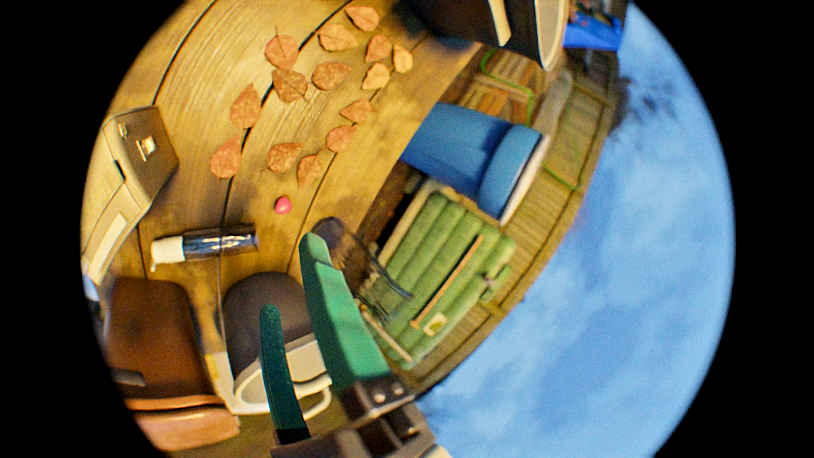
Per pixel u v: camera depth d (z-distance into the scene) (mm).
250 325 170
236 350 142
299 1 55
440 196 1669
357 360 50
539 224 2041
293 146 190
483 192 855
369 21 124
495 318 2212
